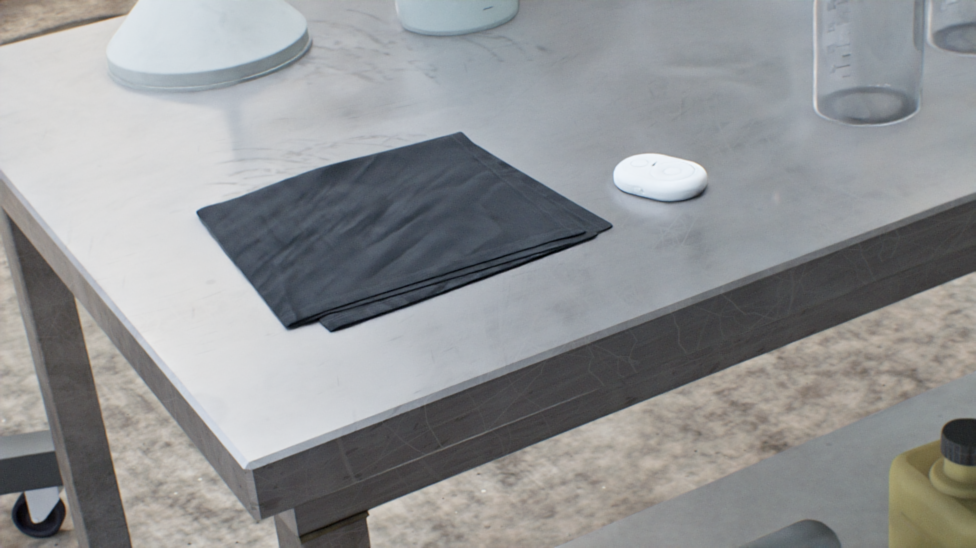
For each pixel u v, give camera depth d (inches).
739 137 44.08
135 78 51.38
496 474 94.71
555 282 38.26
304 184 43.54
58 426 59.07
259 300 38.92
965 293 106.92
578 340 35.99
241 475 33.50
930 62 47.09
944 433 58.37
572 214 41.05
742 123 44.83
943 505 58.20
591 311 36.96
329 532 36.05
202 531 92.85
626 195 41.78
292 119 48.17
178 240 42.07
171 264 40.96
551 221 40.56
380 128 46.98
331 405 34.66
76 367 58.53
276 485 33.54
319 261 39.93
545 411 37.74
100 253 41.86
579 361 36.10
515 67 49.96
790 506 73.10
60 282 57.09
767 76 47.43
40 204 44.76
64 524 94.78
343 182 43.54
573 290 37.85
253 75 51.16
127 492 96.87
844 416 96.37
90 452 60.01
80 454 59.85
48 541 93.54
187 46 50.86
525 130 45.87
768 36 50.05
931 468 59.58
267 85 50.67
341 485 34.30
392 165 44.15
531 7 54.33
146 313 38.91
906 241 39.45
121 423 103.39
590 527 89.66
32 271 56.47
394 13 55.14
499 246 39.68
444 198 42.20
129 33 52.00
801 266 38.16
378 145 45.97
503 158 44.42
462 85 49.14
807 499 73.42
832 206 40.16
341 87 49.94
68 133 48.87
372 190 43.03
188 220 43.02
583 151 44.30
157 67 50.91
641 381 38.77
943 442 58.32
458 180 43.04
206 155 46.53
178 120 48.93
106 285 40.33
